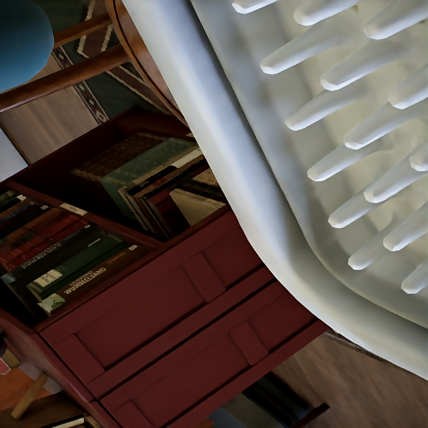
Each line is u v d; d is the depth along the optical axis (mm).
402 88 250
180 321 1880
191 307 1890
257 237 394
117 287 1774
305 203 368
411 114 290
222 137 352
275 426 3451
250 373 2019
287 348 2057
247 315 1967
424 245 367
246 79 326
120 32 1211
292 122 303
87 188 2374
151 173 2191
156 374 1882
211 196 1970
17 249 2071
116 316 1798
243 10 273
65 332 1739
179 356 1901
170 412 1937
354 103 325
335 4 255
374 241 355
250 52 321
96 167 2357
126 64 2440
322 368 3114
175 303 1865
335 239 387
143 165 2252
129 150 2369
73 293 1830
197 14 307
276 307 2013
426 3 237
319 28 293
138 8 316
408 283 333
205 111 343
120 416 1864
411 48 275
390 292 377
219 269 1901
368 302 396
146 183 2150
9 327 1815
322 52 316
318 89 338
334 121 346
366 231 394
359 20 286
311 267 401
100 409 1839
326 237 383
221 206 1914
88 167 2368
